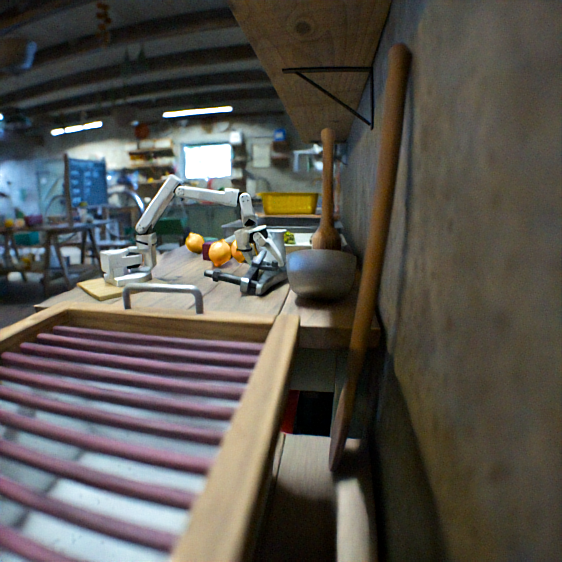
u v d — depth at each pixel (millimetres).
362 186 967
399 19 386
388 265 532
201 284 764
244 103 5919
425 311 318
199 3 2563
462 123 218
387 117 360
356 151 1173
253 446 207
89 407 270
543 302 129
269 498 431
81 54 2998
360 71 690
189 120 6135
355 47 573
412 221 379
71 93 4692
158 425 253
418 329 340
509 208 160
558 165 115
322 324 525
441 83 255
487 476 160
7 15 2128
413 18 319
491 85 168
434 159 290
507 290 162
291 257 598
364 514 396
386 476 424
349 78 755
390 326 495
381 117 592
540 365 127
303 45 575
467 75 200
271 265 739
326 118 1211
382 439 484
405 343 393
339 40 546
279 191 6216
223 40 3378
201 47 3537
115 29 2851
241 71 4362
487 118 178
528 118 134
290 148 5990
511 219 158
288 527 383
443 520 209
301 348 557
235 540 141
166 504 186
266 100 5842
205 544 138
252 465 191
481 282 195
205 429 250
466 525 172
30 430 240
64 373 338
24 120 3225
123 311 462
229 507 160
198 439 247
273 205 1770
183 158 6514
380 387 545
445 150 259
